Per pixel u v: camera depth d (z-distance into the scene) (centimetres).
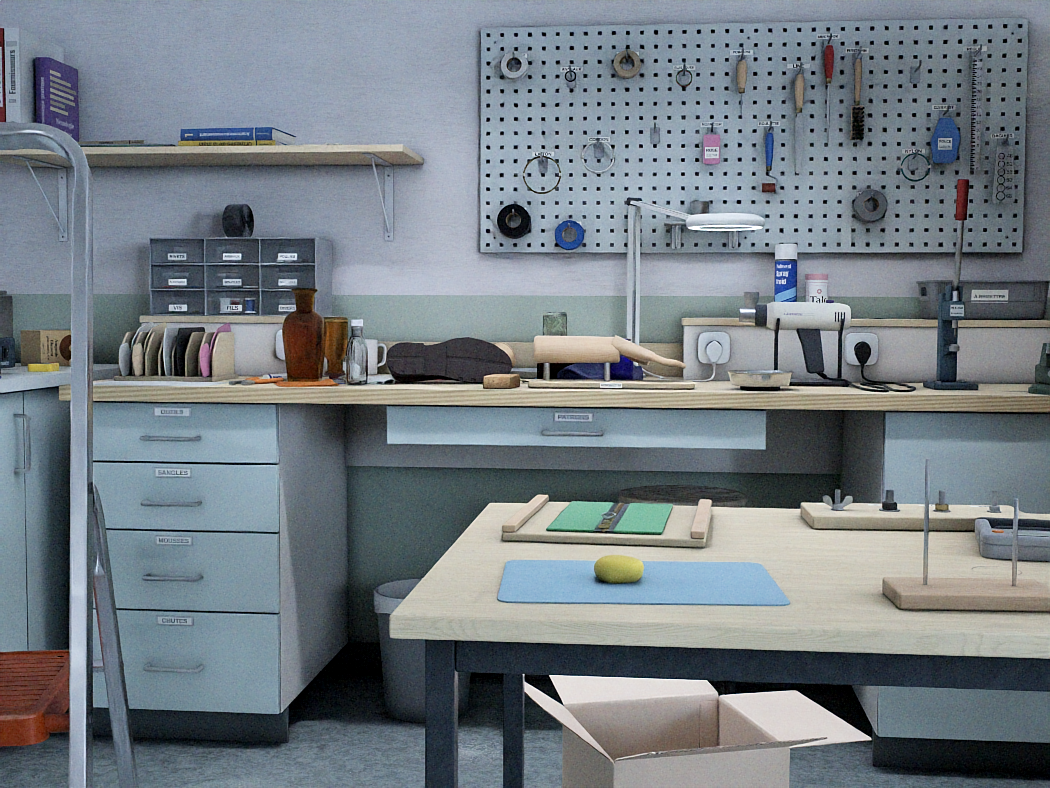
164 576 303.5
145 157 345.5
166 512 302.5
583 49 351.1
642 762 208.7
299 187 363.6
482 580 142.8
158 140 367.0
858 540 168.9
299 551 318.3
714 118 348.6
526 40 352.5
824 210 347.1
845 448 343.1
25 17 368.9
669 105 351.8
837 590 138.5
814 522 177.2
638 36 349.4
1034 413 281.1
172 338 321.8
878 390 288.4
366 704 340.8
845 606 131.0
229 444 300.0
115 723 152.9
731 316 353.4
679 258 353.9
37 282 373.2
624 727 240.1
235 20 362.7
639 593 135.7
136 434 302.1
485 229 356.7
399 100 359.3
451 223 359.8
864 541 168.2
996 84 340.6
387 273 362.5
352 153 334.6
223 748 306.2
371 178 361.4
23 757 299.4
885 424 284.5
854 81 344.3
